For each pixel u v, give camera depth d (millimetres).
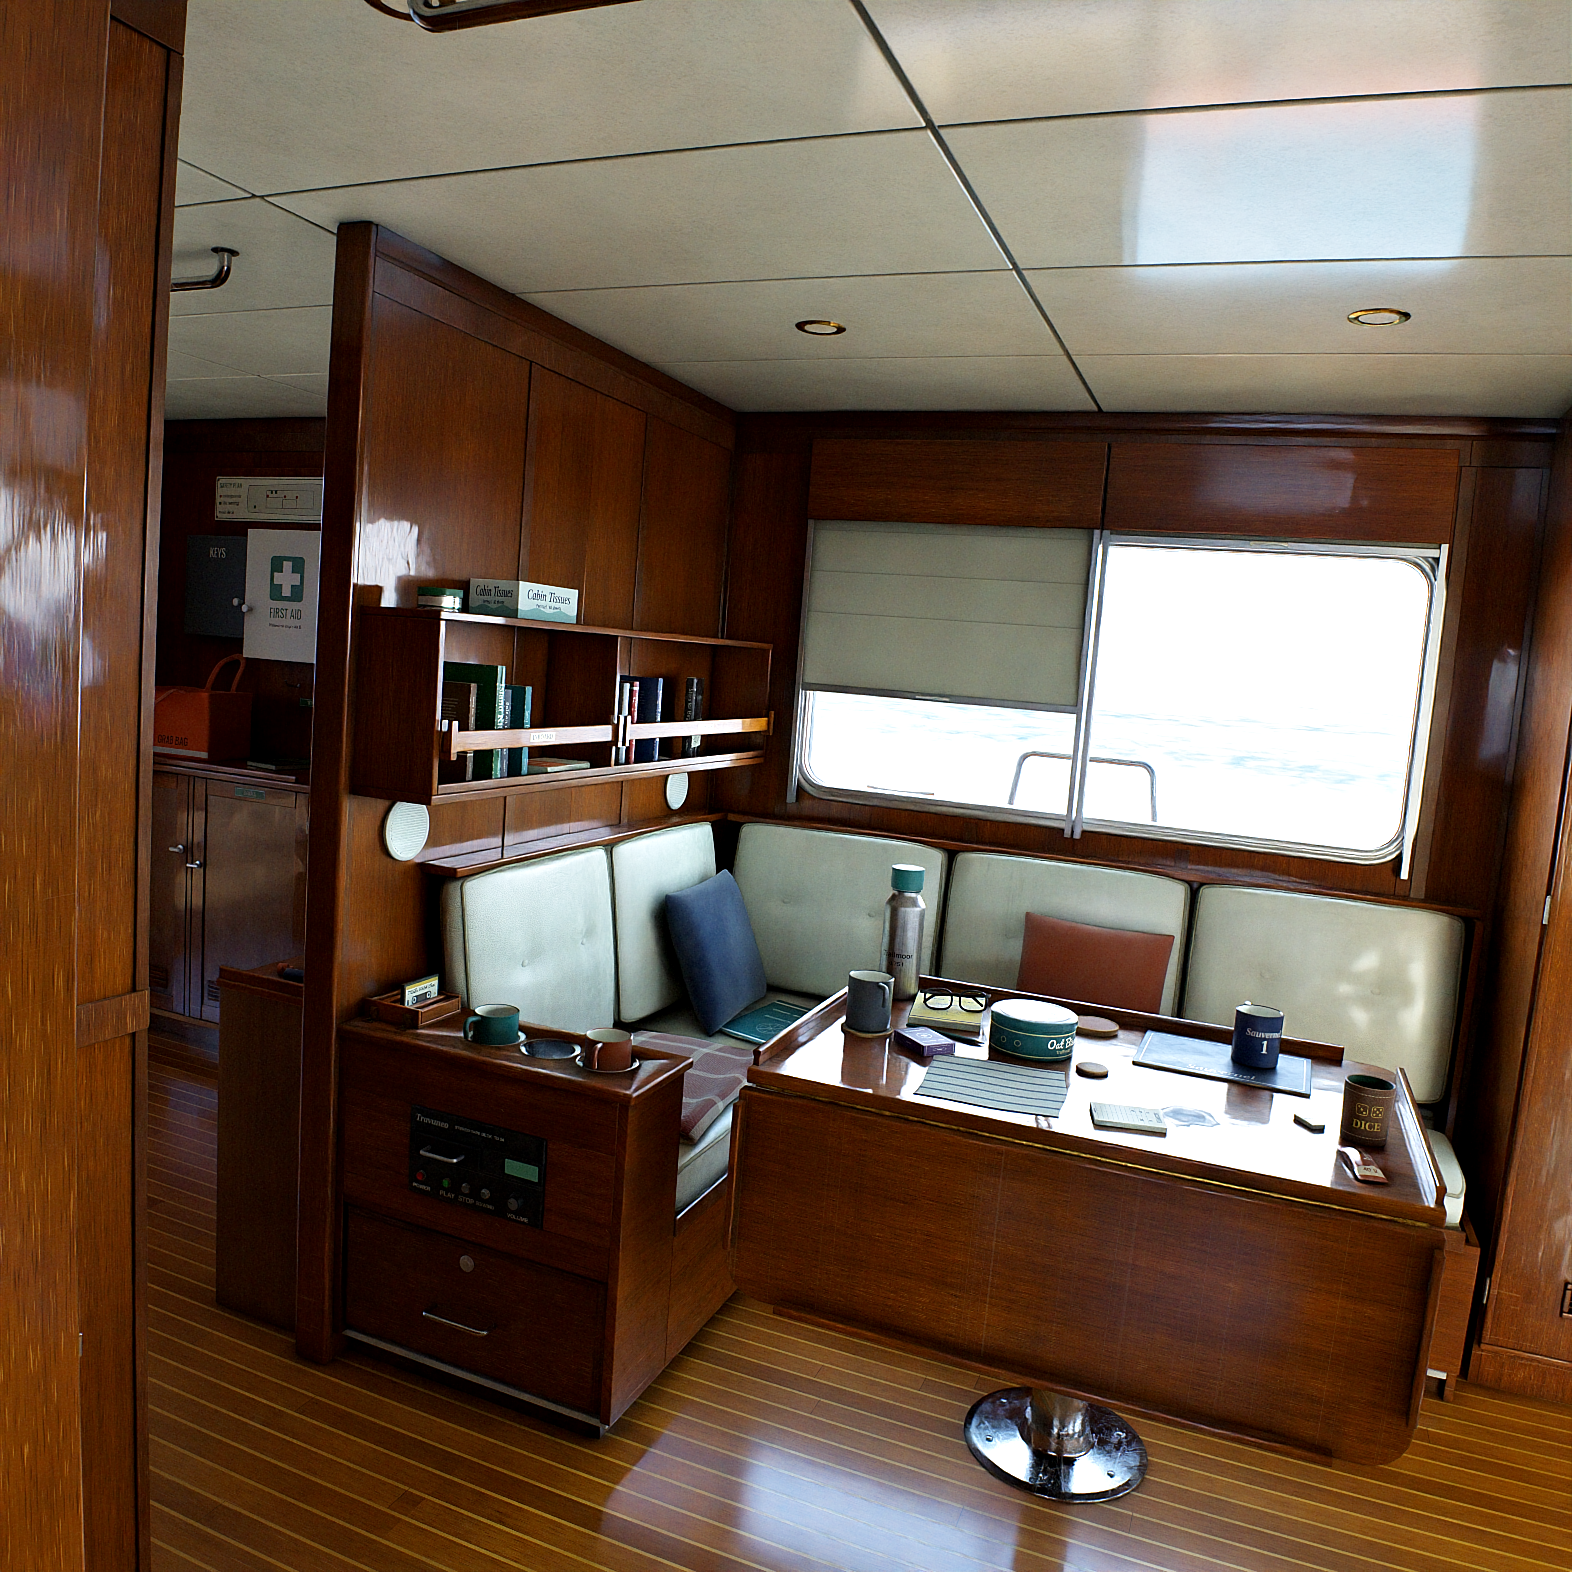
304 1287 2193
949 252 1945
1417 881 2816
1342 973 2758
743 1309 2518
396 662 2057
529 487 2505
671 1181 2111
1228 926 2868
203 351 3064
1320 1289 1569
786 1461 2037
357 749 2101
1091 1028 2212
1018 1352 1730
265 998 2255
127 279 1169
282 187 1855
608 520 2820
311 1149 2162
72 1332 627
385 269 2036
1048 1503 1973
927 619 3195
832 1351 2385
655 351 2758
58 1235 614
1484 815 2757
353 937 2160
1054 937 2914
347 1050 2142
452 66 1416
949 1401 2244
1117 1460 2080
